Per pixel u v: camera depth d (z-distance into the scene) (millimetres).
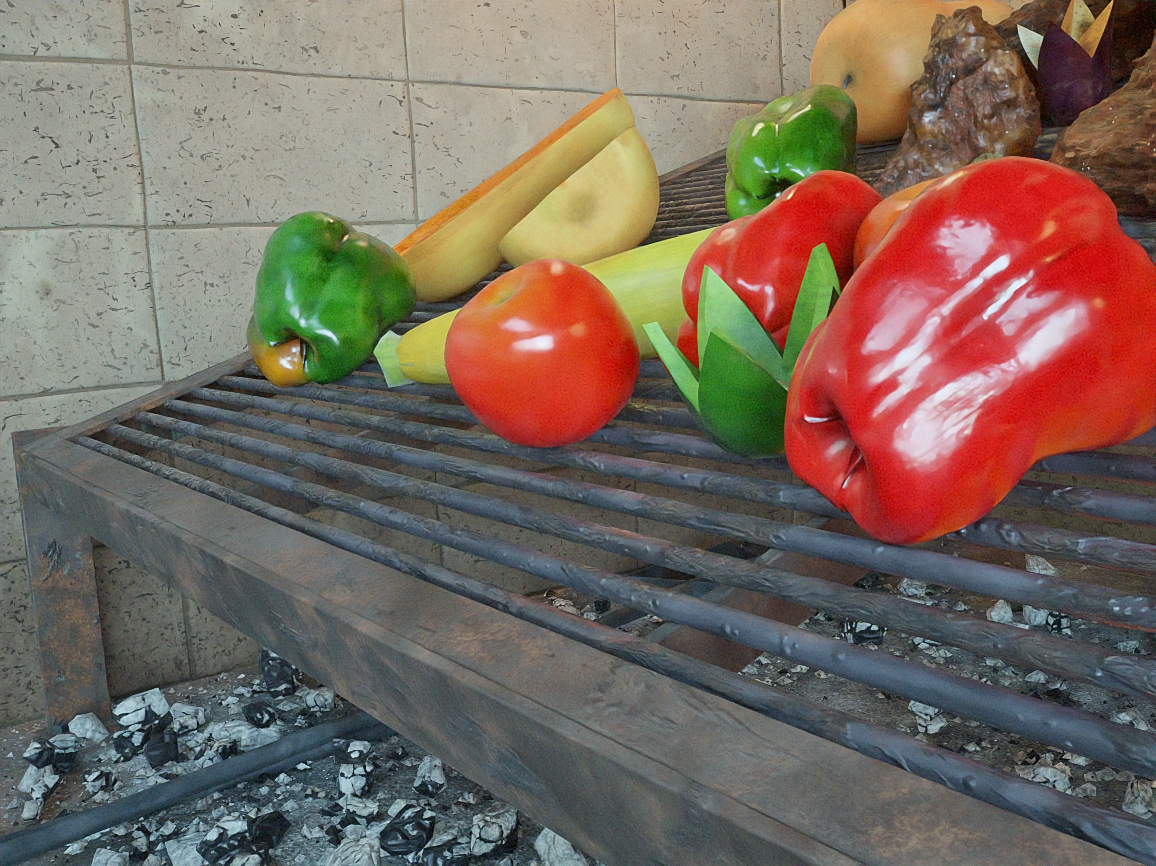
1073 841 184
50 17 830
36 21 825
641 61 1153
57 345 851
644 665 286
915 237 289
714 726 243
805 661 269
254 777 723
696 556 328
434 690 313
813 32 1295
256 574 413
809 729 242
